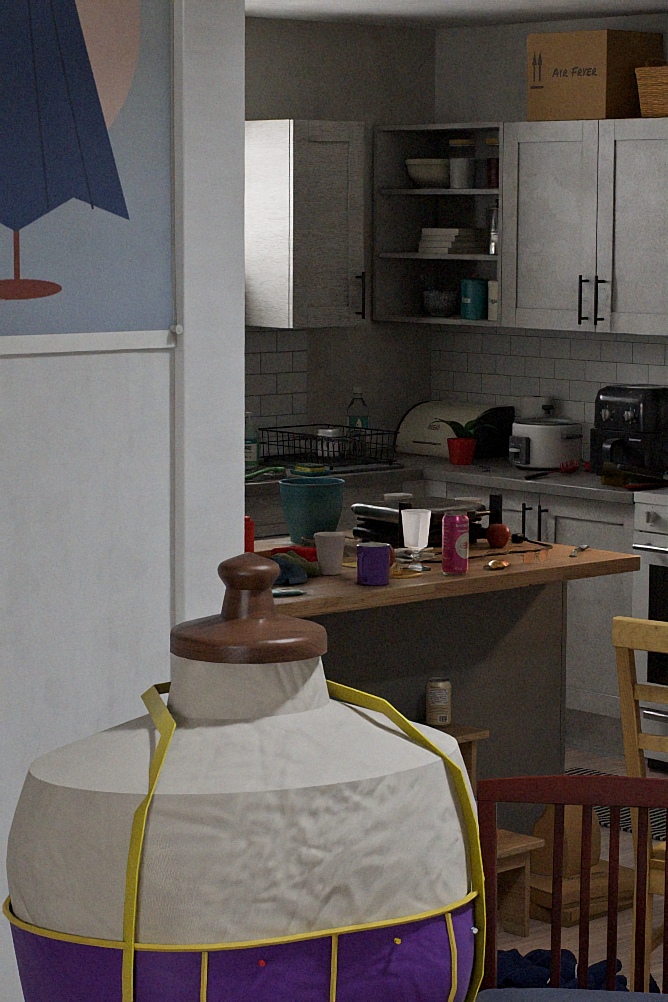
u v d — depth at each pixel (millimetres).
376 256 9363
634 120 8372
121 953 1656
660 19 8686
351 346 9371
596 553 6679
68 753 1735
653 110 8379
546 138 8676
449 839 1758
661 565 8028
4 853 2019
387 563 6101
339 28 9194
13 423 1989
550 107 8664
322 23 9137
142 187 2050
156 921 1653
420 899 1729
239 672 1737
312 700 1766
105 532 2058
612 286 8504
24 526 2004
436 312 9277
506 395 9362
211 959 1652
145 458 2079
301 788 1682
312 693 1767
